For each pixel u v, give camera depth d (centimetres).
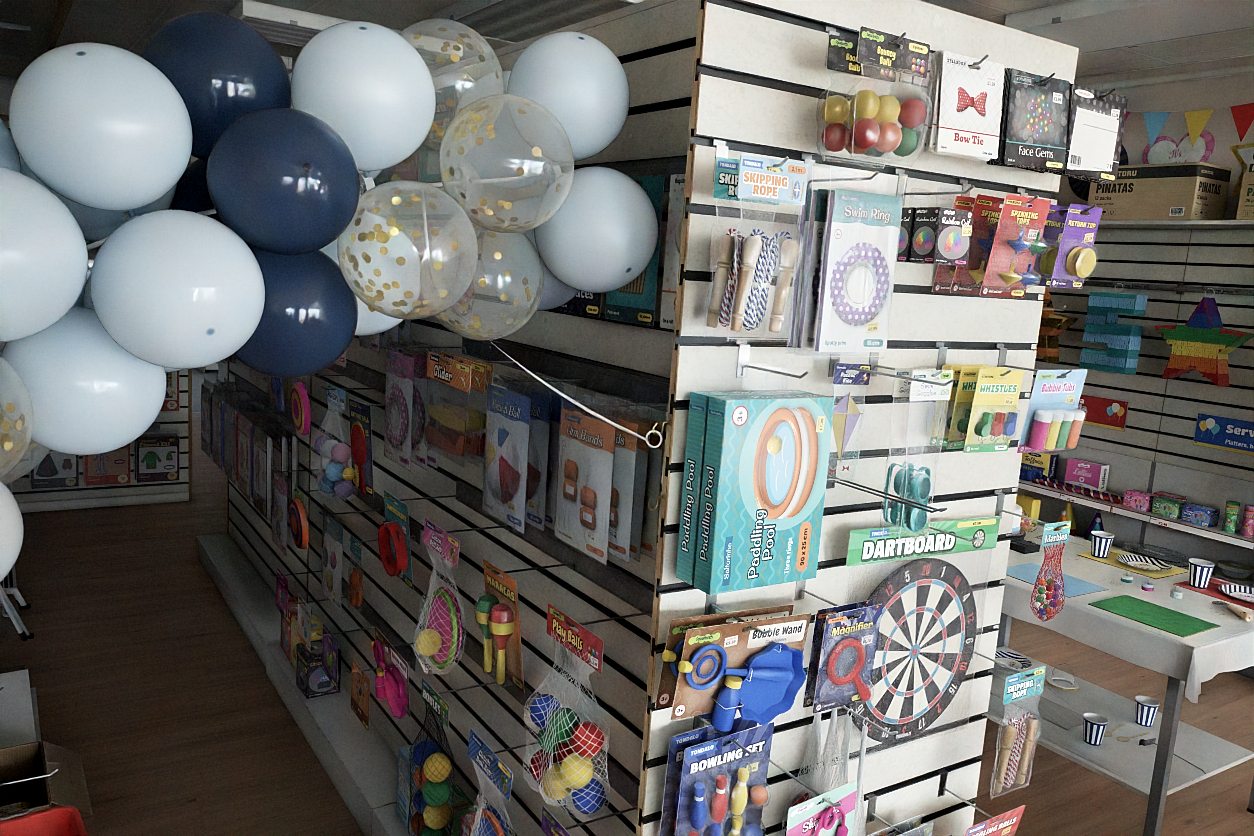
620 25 189.1
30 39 313.1
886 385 175.7
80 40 662.2
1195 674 279.5
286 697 364.0
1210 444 503.0
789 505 153.1
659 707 152.8
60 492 593.6
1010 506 202.4
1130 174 503.6
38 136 113.8
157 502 623.2
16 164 124.9
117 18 583.0
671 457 151.8
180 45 129.8
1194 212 479.5
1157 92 523.2
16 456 115.7
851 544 171.1
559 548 215.7
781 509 152.3
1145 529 533.1
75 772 285.0
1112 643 300.2
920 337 178.4
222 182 123.3
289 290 136.0
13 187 107.8
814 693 164.0
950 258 160.5
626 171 188.3
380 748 315.8
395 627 308.3
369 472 271.1
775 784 177.8
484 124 154.6
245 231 126.3
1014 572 339.9
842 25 155.6
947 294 180.3
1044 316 558.8
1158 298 523.5
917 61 147.4
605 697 201.5
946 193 160.9
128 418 127.7
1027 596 325.3
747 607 166.3
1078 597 318.5
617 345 193.5
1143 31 426.5
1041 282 184.7
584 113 153.1
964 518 194.7
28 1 258.9
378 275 151.4
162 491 624.8
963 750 208.2
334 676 311.0
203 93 130.6
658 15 178.4
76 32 635.5
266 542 453.6
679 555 153.5
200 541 511.6
